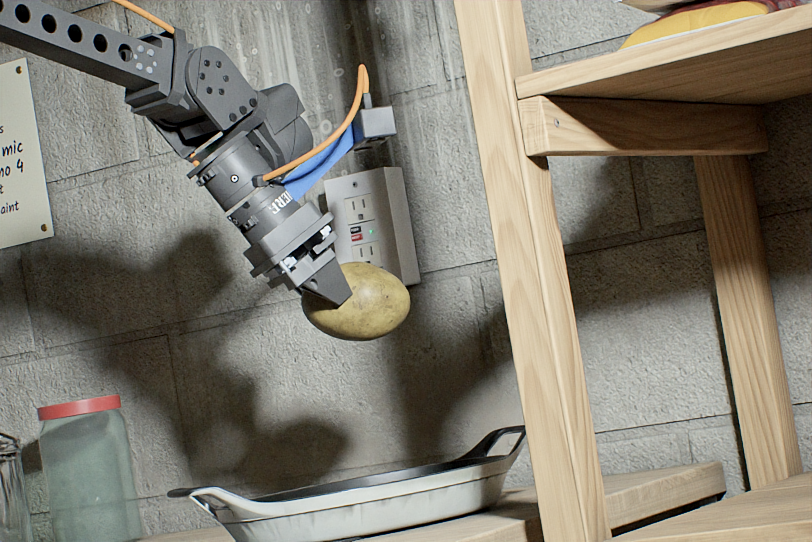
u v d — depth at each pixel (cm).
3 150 250.8
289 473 231.3
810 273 198.4
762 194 200.4
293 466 231.0
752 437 197.6
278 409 231.7
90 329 245.5
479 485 184.4
